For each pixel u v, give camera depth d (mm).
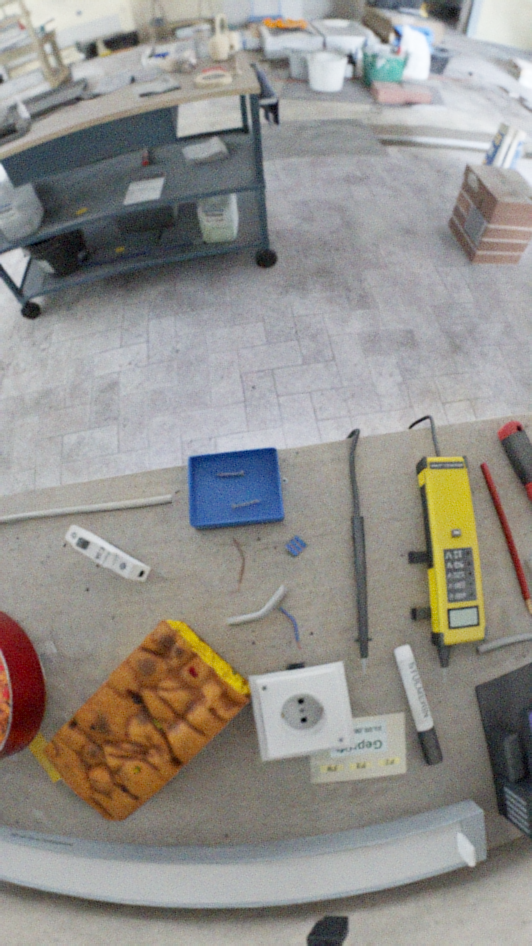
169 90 935
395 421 1413
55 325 1653
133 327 1613
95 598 410
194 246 1594
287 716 336
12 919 212
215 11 3579
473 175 1405
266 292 1645
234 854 291
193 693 318
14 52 2312
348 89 2543
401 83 2422
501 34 3768
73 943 199
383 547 420
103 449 1420
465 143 2206
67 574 420
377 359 1506
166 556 425
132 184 1366
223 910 282
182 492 449
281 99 2462
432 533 395
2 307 1735
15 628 380
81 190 1396
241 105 1349
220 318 1604
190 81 964
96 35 3513
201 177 1354
